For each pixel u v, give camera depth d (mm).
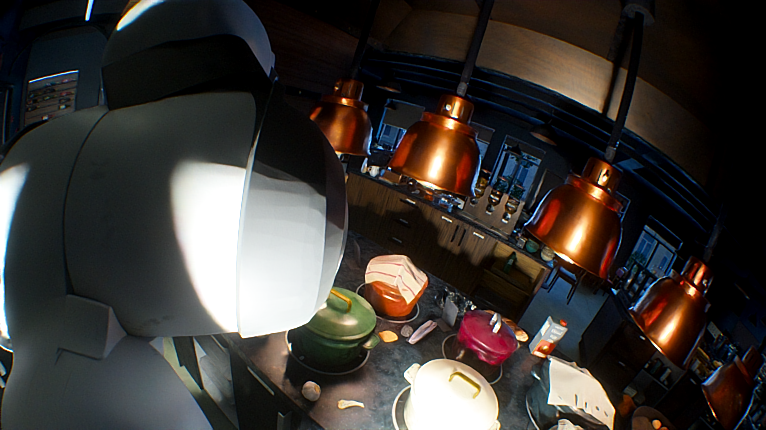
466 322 923
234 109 84
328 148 104
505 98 4730
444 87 5441
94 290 64
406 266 1047
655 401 2009
